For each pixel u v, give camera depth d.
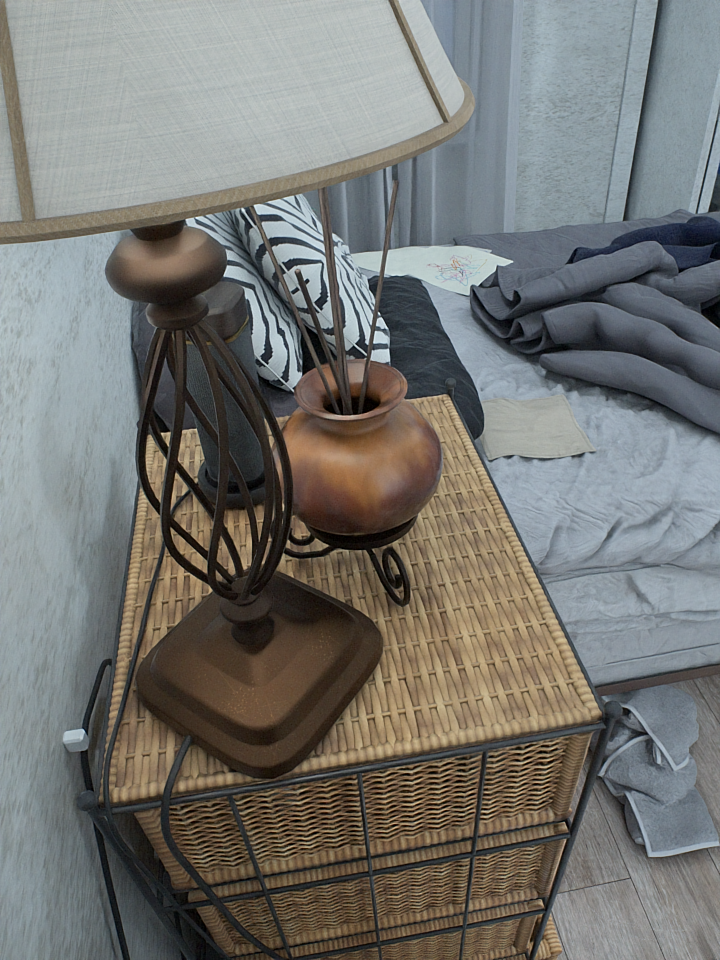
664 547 1.191
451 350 1.426
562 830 0.674
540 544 1.170
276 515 0.504
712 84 2.060
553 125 2.316
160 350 0.382
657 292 1.502
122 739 0.541
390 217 0.528
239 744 0.508
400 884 0.705
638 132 2.400
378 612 0.625
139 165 0.202
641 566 1.243
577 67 2.213
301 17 0.216
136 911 0.696
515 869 0.731
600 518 1.194
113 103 0.197
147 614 0.634
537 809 0.650
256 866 0.590
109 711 0.566
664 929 1.304
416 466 0.550
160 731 0.546
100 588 0.745
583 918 1.329
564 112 2.295
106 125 0.198
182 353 0.379
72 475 0.706
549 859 0.715
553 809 0.647
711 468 1.245
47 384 0.668
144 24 0.196
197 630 0.570
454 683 0.565
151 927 0.737
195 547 0.509
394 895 0.784
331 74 0.223
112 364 0.938
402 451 0.544
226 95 0.207
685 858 1.401
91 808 0.486
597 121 2.328
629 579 1.255
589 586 1.254
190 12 0.200
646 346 1.398
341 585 0.655
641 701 1.503
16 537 0.546
